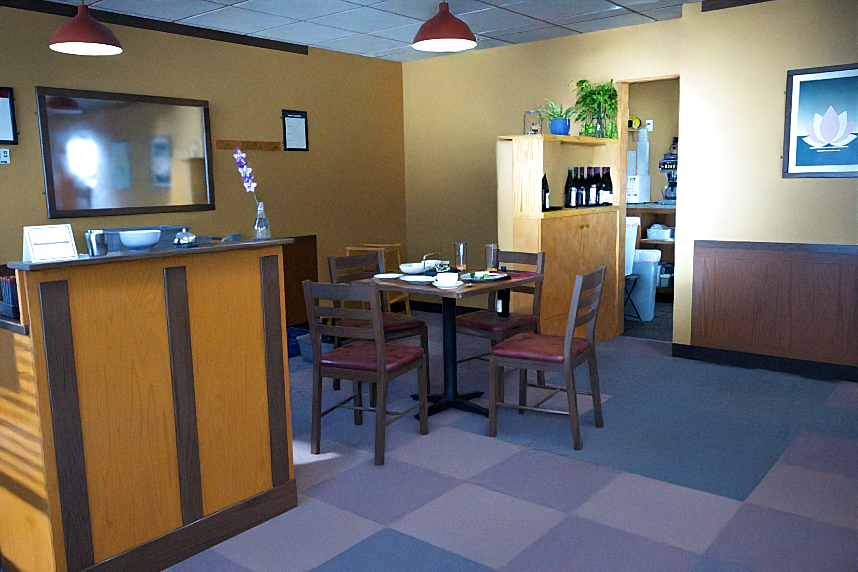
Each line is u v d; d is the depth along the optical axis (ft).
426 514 9.032
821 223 14.331
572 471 10.255
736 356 15.707
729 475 10.003
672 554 7.952
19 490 7.340
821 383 14.262
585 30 18.026
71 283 6.884
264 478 8.920
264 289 8.654
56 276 6.770
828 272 14.364
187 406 7.947
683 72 15.666
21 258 14.100
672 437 11.500
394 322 13.694
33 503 7.141
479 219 21.207
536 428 12.050
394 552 8.124
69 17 14.458
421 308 23.088
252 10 15.270
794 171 14.492
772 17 14.417
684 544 8.161
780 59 14.423
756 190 15.026
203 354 8.095
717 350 15.953
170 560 7.914
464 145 21.209
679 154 15.949
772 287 15.062
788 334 14.988
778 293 15.002
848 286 14.171
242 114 17.863
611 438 11.515
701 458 10.624
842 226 14.104
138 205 15.878
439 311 22.623
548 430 11.942
